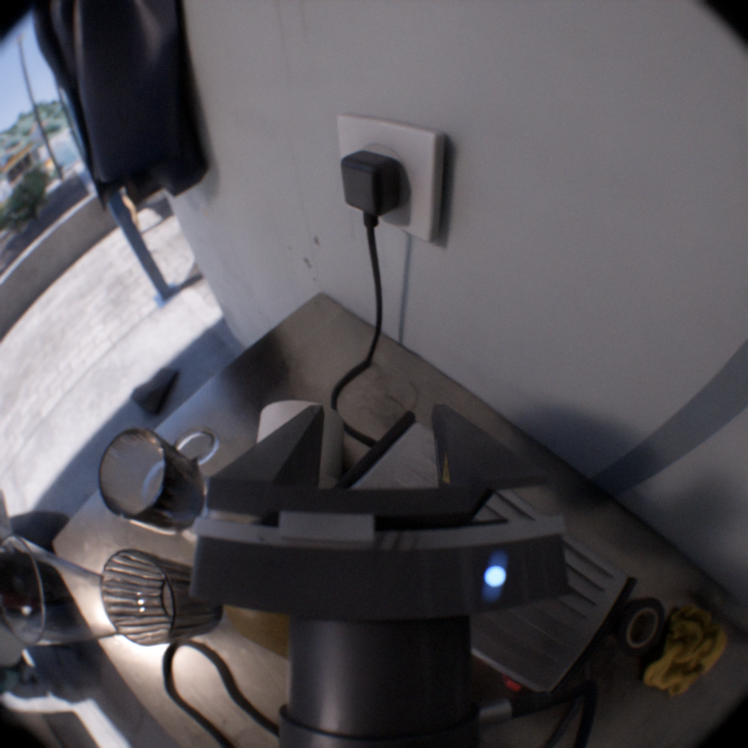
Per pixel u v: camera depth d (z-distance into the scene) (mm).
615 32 62
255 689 196
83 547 260
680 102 66
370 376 367
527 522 81
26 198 1696
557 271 190
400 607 69
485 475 92
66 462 1062
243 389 366
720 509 164
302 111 234
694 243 108
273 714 181
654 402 185
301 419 155
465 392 350
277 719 178
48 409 1217
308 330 406
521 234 192
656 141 91
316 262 402
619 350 188
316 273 421
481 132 159
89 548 260
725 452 145
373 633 67
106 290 1668
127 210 1104
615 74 81
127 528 278
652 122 86
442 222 232
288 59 194
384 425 335
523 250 199
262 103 254
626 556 237
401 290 324
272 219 404
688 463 181
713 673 107
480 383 332
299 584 72
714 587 182
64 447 1101
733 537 156
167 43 211
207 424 345
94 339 1445
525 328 243
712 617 160
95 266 1860
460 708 57
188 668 201
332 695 57
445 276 269
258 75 225
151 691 176
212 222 569
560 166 142
